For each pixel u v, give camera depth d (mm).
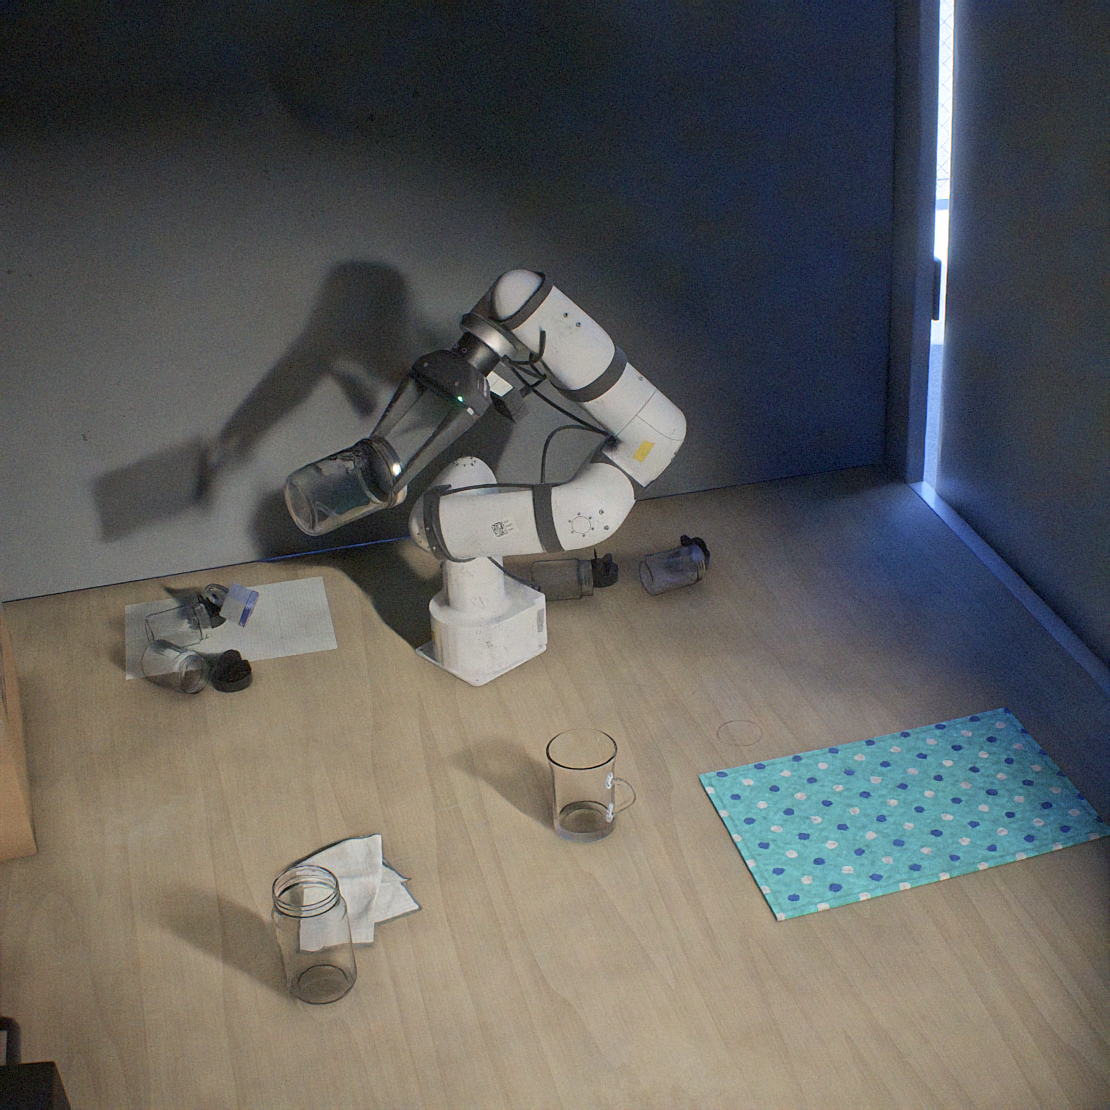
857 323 2655
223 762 2122
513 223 2439
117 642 2388
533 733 2155
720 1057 1642
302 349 2445
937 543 2541
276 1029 1698
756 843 1933
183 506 2509
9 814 1925
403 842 1969
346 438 2527
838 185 2538
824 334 2650
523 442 2605
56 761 2132
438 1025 1699
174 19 2176
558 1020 1700
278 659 2333
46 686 2291
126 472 2460
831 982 1729
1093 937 1757
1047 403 2304
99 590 2523
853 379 2700
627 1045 1664
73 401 2388
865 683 2219
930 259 2544
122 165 2251
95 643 2388
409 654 2331
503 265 2465
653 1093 1603
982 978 1716
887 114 2503
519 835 1973
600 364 1998
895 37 2448
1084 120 2062
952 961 1743
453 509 2077
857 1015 1682
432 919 1847
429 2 2257
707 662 2282
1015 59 2204
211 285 2365
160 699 2254
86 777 2100
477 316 2031
